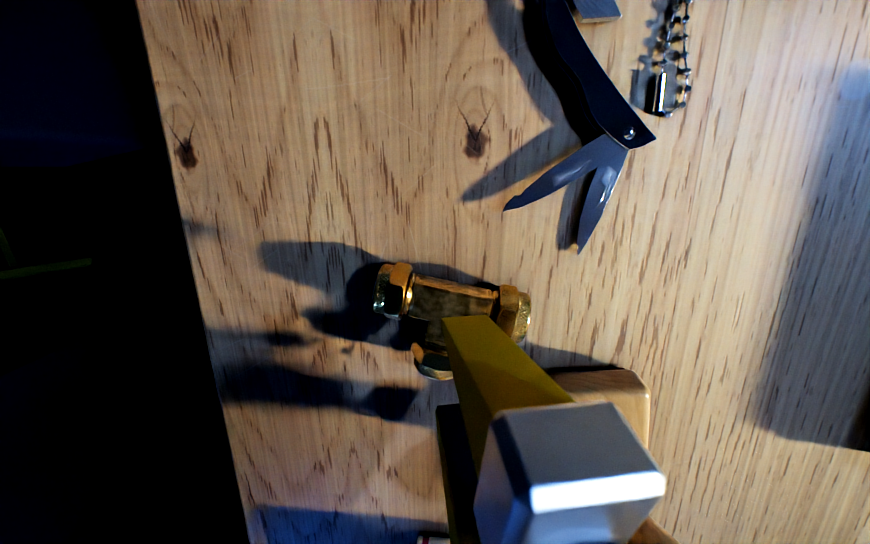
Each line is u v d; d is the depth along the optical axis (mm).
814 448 127
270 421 153
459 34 105
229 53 115
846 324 115
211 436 1413
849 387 120
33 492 1060
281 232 129
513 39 104
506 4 102
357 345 138
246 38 113
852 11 93
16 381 1018
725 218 110
